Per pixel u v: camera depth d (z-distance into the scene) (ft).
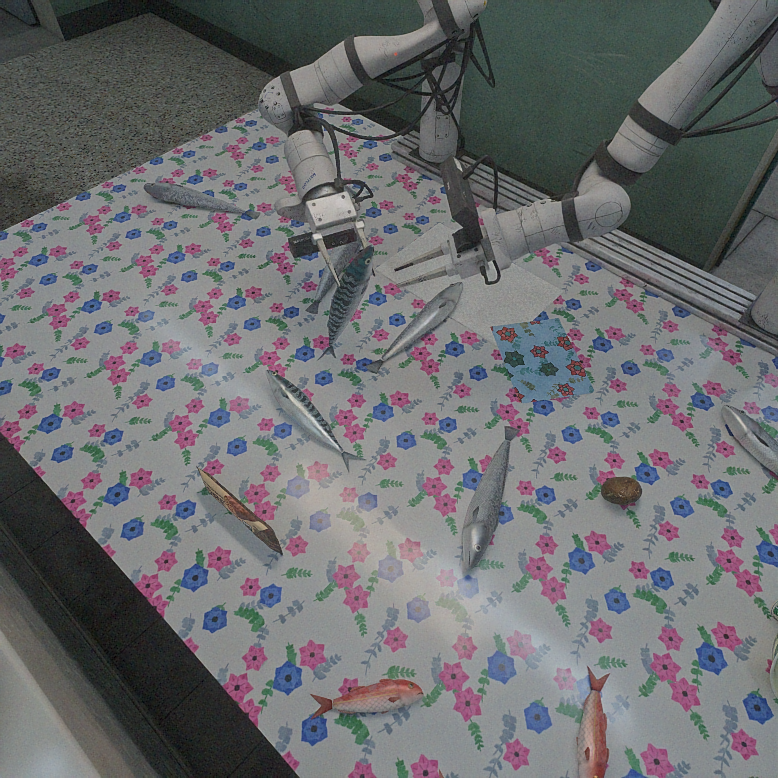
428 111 4.712
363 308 4.205
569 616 2.960
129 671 4.952
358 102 9.802
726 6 2.473
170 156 5.284
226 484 3.374
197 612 2.955
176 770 4.042
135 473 3.411
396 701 2.665
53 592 5.036
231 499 3.106
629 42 6.513
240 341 4.011
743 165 6.449
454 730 2.664
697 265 7.445
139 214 4.800
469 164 5.062
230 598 2.997
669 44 6.267
